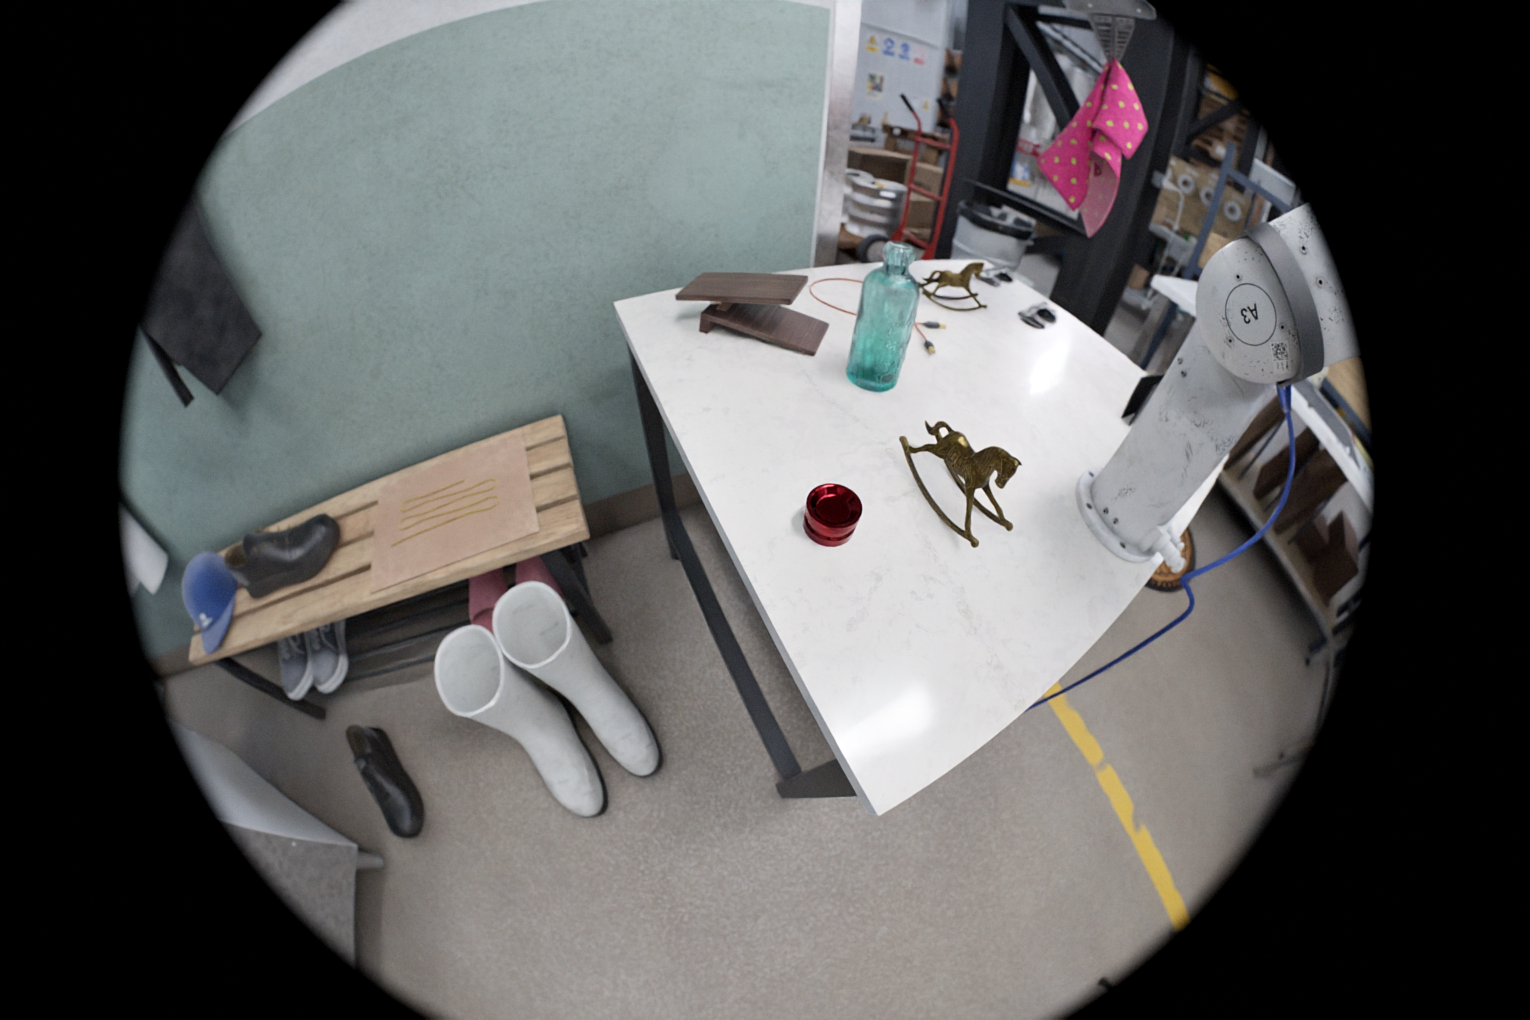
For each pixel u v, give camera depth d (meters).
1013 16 1.059
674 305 0.611
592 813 0.669
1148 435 0.281
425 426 0.708
